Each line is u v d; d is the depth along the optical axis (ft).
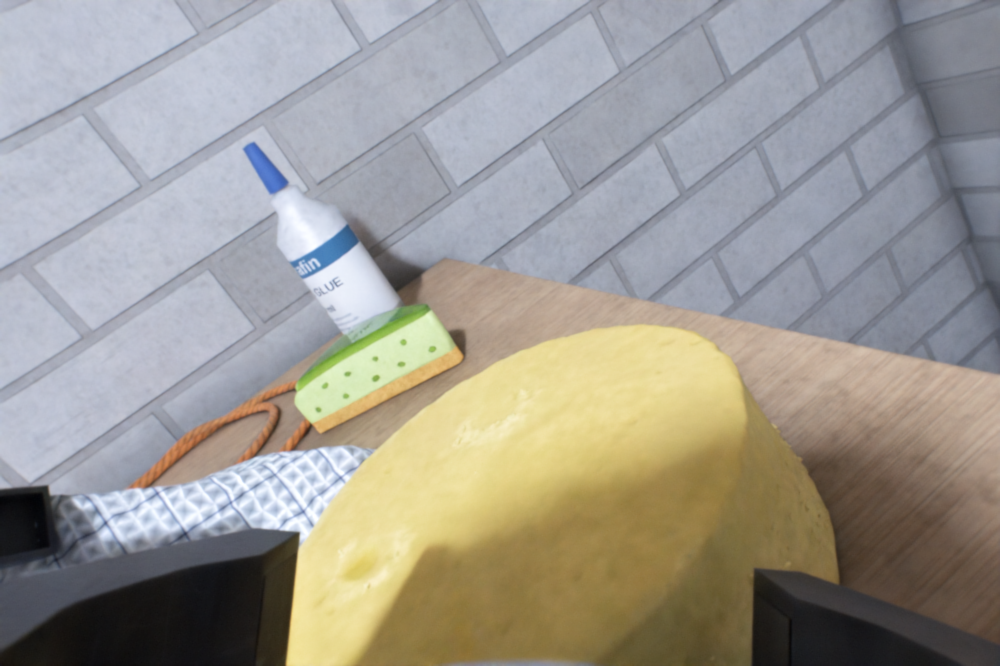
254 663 0.376
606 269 2.540
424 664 0.508
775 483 0.547
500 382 0.842
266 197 2.079
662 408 0.611
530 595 0.508
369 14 2.110
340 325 1.775
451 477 0.712
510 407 0.776
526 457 0.666
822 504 0.621
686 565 0.463
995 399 0.634
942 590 0.519
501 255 2.380
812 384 0.778
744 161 2.690
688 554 0.467
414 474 0.759
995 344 3.365
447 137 2.252
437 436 0.808
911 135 2.979
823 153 2.824
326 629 0.613
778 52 2.672
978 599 0.504
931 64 2.846
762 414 0.620
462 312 1.667
